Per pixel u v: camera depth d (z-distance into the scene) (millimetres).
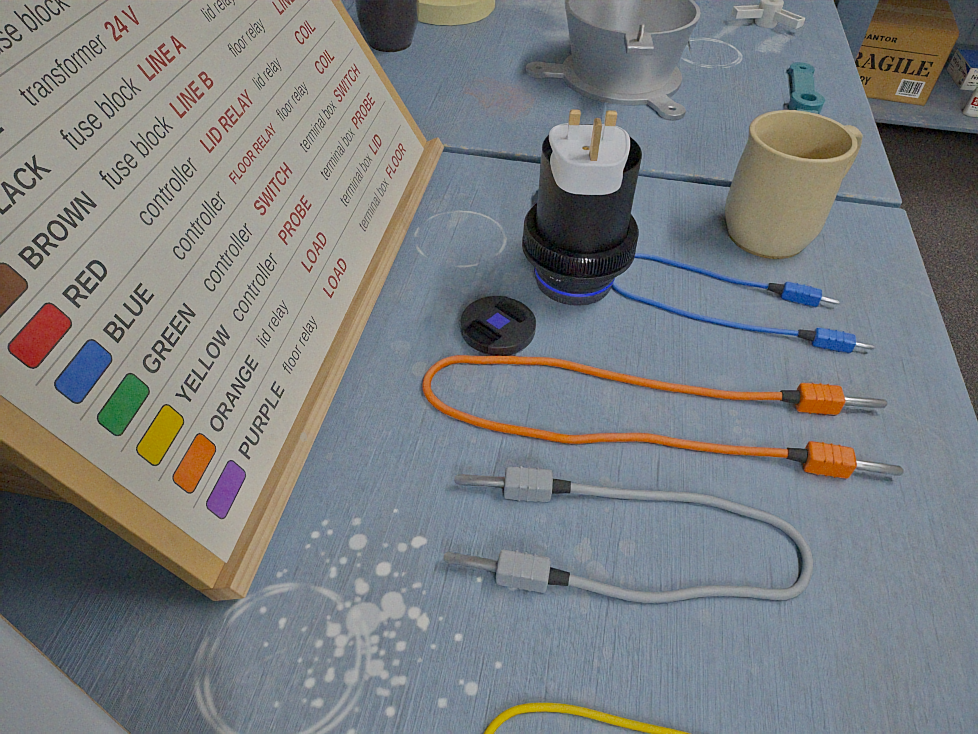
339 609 385
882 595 399
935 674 371
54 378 324
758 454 455
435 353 514
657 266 586
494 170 675
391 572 400
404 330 528
